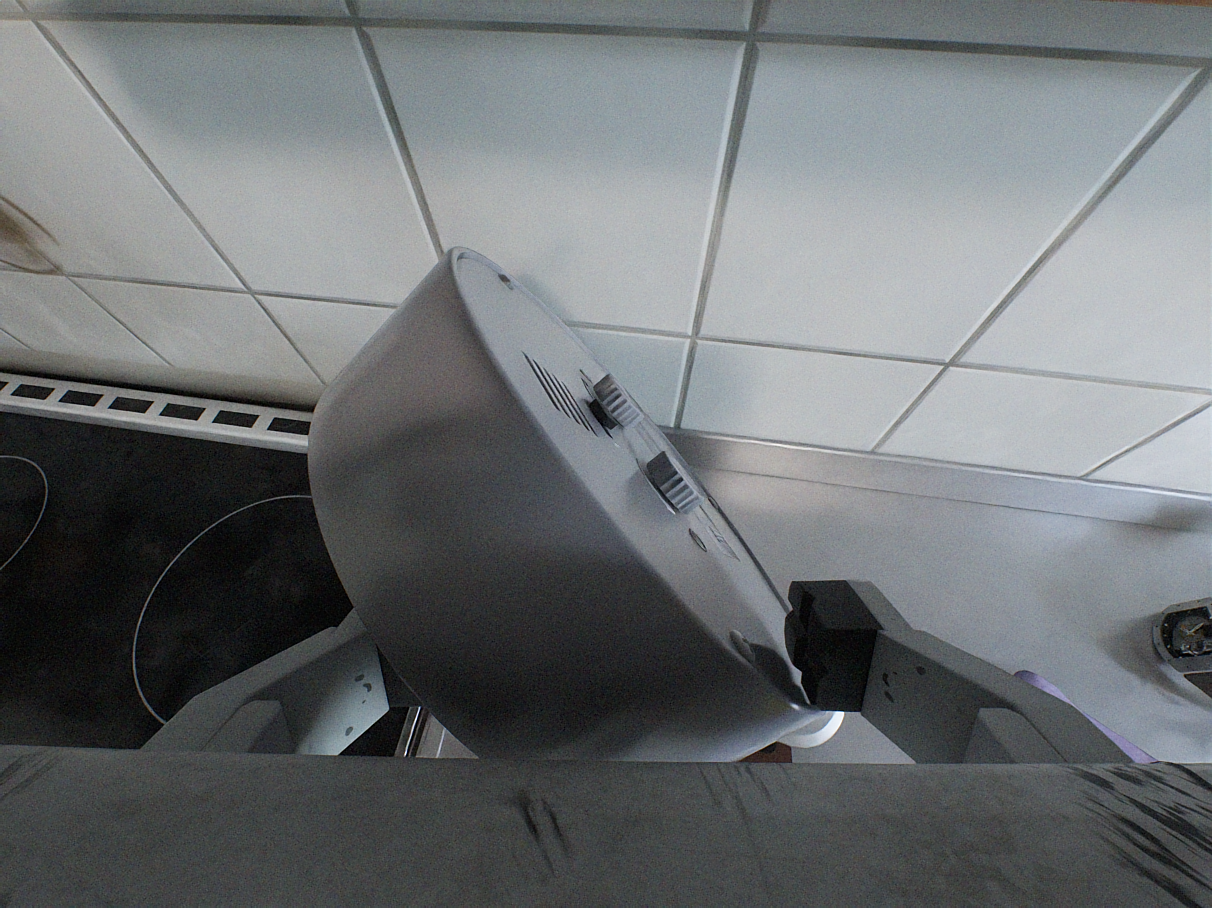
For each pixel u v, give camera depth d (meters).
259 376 0.418
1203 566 0.366
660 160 0.211
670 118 0.196
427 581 0.068
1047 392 0.288
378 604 0.071
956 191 0.201
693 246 0.244
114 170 0.259
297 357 0.384
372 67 0.197
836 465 0.383
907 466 0.368
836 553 0.378
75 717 0.328
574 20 0.173
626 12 0.169
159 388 0.482
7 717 0.329
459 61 0.190
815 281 0.250
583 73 0.187
